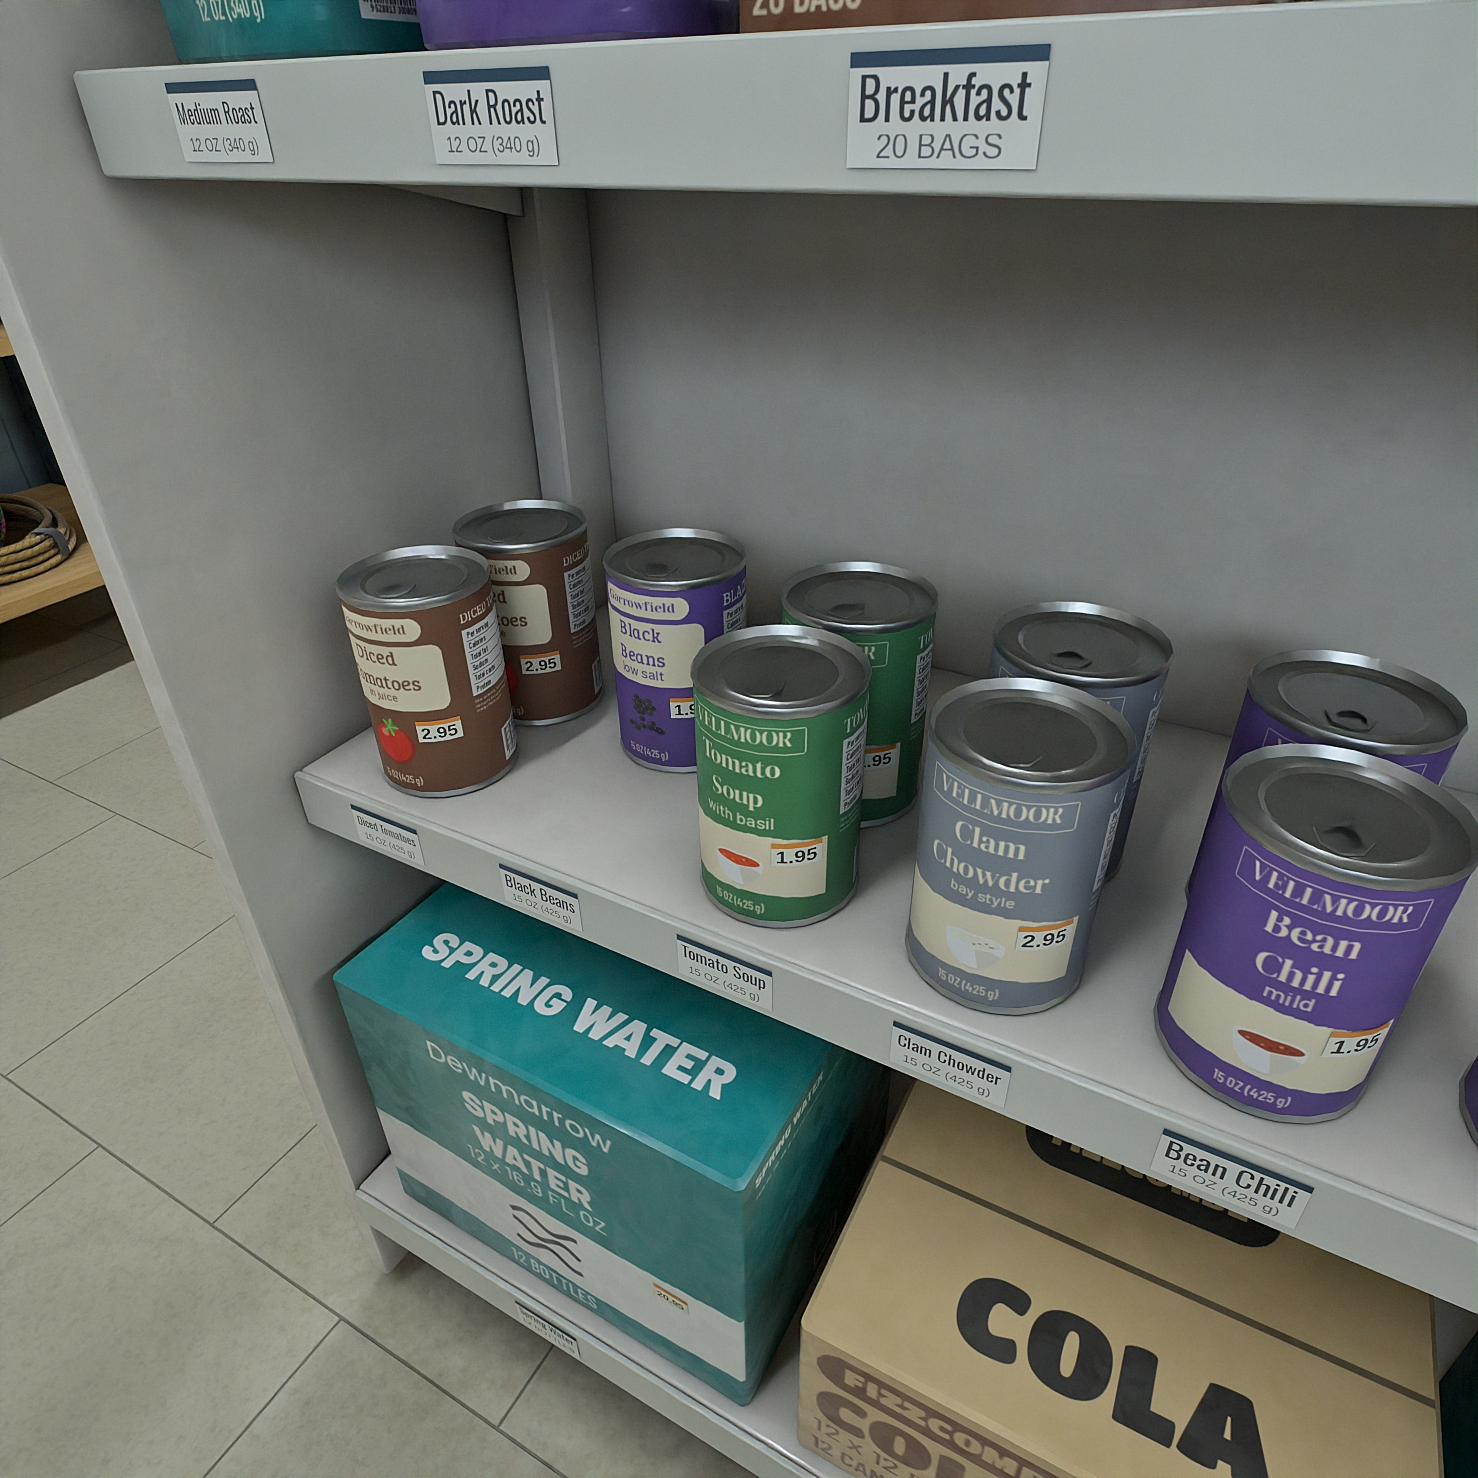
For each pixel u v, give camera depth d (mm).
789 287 560
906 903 443
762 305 573
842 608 454
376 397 530
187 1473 652
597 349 639
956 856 359
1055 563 561
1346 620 500
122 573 436
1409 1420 434
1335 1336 464
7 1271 769
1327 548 489
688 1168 456
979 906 362
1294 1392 444
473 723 502
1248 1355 458
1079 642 421
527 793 519
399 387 542
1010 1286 486
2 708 1515
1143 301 477
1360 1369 452
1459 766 507
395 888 640
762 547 654
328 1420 678
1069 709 373
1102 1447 427
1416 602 481
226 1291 754
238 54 345
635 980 550
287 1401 688
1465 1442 477
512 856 473
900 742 469
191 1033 968
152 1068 933
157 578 449
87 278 393
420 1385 696
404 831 506
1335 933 299
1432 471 453
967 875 359
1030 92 220
